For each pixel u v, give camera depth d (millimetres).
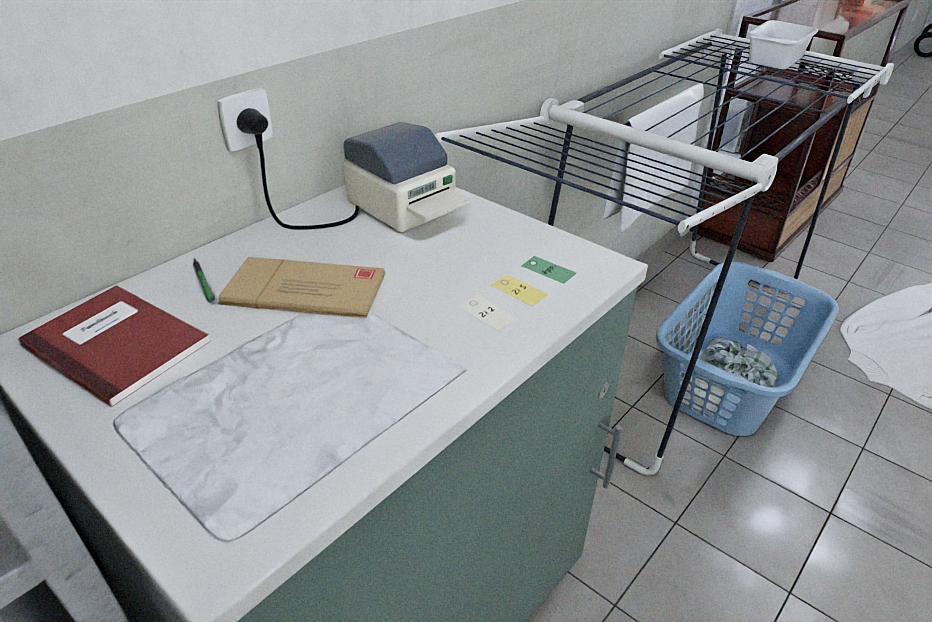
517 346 883
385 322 921
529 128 1525
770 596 1550
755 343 2286
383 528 763
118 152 922
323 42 1106
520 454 990
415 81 1306
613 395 1220
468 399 802
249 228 1130
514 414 913
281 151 1133
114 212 953
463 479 874
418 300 965
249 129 1024
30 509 543
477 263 1047
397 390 813
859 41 4060
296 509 671
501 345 884
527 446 999
